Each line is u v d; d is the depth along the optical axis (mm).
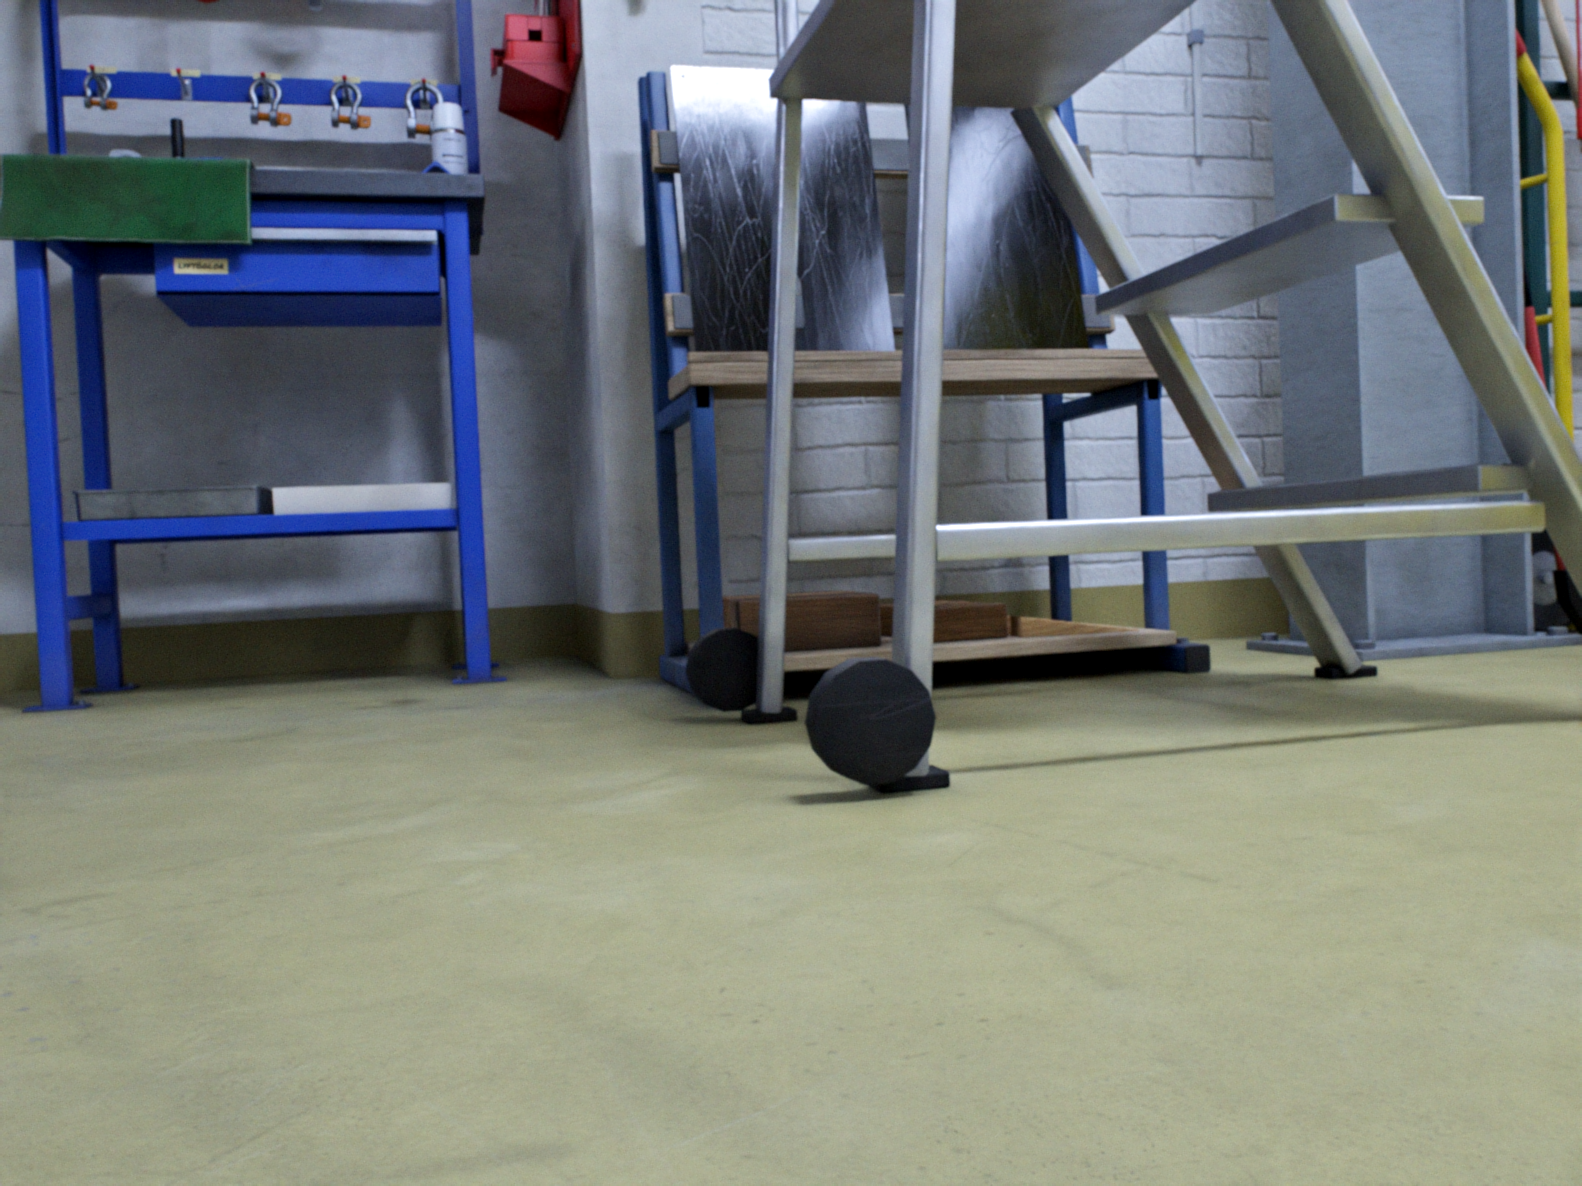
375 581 2804
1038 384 2014
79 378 2484
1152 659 2024
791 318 1583
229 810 1157
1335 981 592
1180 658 1946
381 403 2802
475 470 2322
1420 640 2134
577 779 1238
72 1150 475
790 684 2041
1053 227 2164
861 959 655
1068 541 1142
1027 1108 474
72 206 2132
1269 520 1189
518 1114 489
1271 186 2580
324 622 2779
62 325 2651
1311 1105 466
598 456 2361
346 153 2778
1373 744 1231
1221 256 1410
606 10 2262
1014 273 2131
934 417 1100
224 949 724
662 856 902
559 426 2894
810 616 1889
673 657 2158
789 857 882
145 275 2687
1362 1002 564
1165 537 1164
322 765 1404
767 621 1582
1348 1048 515
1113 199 2498
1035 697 1724
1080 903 738
